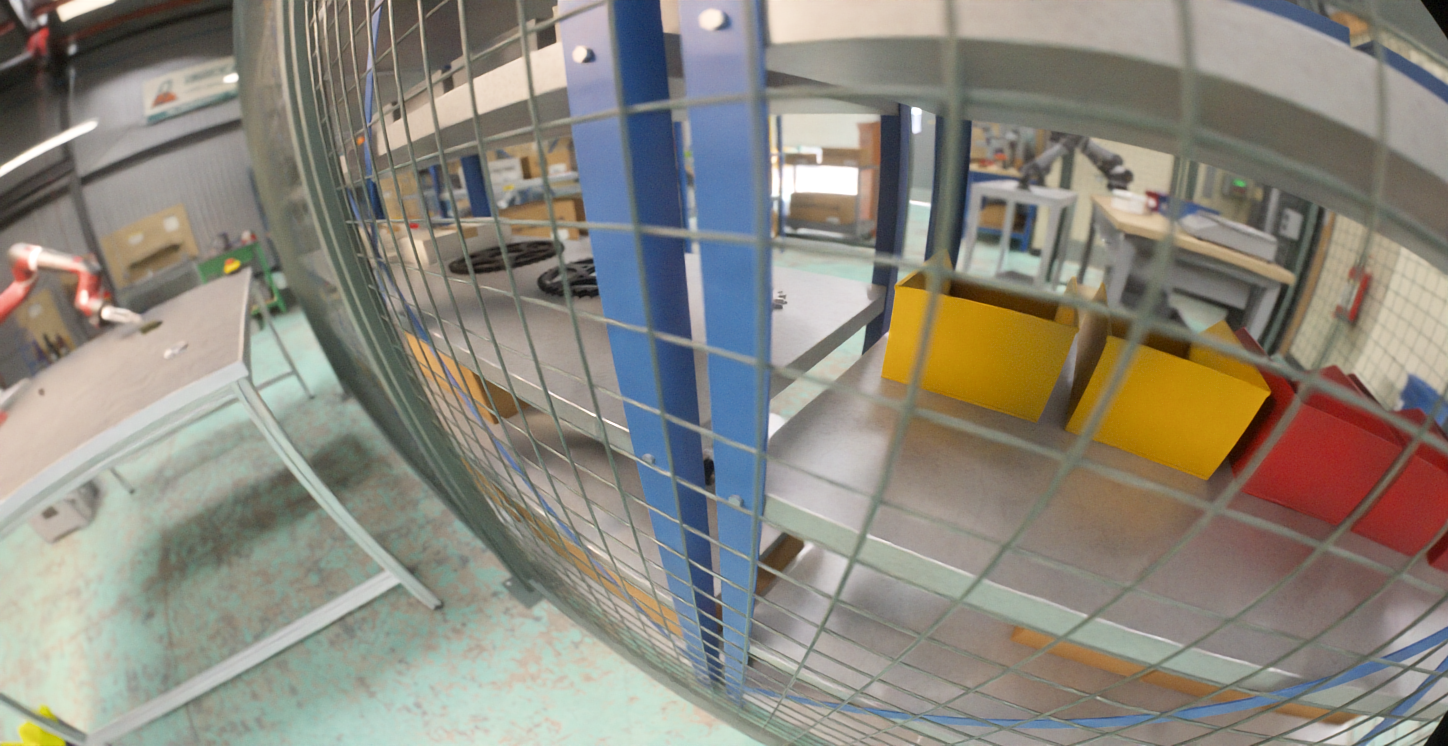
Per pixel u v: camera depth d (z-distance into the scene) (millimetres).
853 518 252
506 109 249
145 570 859
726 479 289
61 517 827
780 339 467
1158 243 969
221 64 3475
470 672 800
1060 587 182
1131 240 1028
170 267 4082
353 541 1150
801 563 569
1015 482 259
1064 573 189
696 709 734
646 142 205
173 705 375
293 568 1022
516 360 462
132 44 1964
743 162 164
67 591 598
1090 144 1402
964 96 74
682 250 255
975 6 82
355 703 669
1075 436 290
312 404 1919
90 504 1069
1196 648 115
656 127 205
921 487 268
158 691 473
